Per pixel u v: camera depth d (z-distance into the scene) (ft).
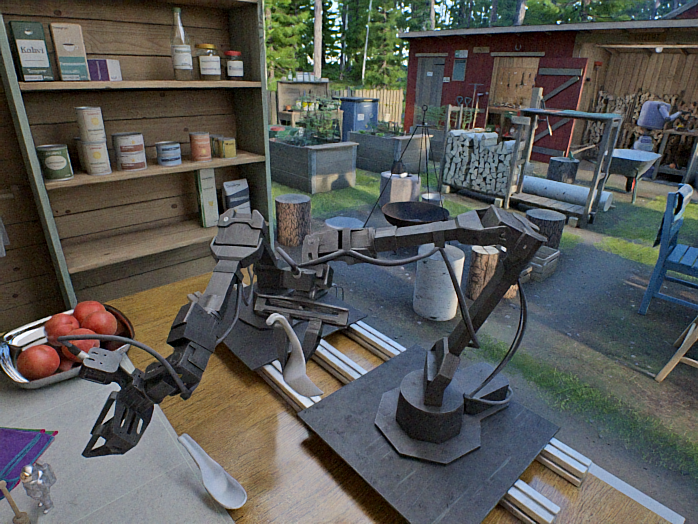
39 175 4.145
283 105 26.668
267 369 3.195
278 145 19.343
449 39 29.999
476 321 2.294
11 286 4.959
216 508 2.281
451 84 30.866
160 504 2.288
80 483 2.382
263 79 5.455
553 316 9.368
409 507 2.165
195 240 5.552
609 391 7.102
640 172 18.118
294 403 2.980
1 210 4.655
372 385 3.033
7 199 4.661
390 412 2.751
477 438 2.563
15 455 2.442
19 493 2.301
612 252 13.032
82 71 4.289
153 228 5.878
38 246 5.024
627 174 18.289
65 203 5.075
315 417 2.732
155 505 2.281
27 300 5.126
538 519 2.163
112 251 5.096
